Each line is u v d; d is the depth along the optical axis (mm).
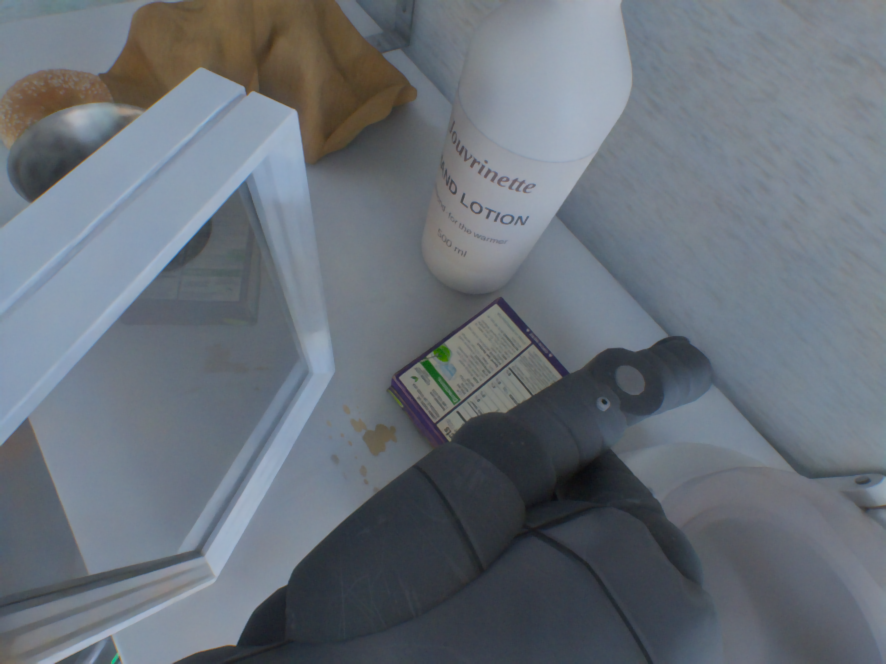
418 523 58
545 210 195
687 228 248
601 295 286
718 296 252
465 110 168
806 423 246
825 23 163
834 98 171
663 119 229
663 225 259
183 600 177
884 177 170
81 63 298
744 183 212
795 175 193
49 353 54
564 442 75
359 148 307
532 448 72
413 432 224
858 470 235
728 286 244
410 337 248
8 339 54
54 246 61
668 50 211
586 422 78
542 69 141
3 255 59
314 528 197
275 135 78
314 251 122
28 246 60
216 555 181
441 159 207
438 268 255
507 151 163
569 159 165
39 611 84
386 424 224
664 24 207
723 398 266
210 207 69
